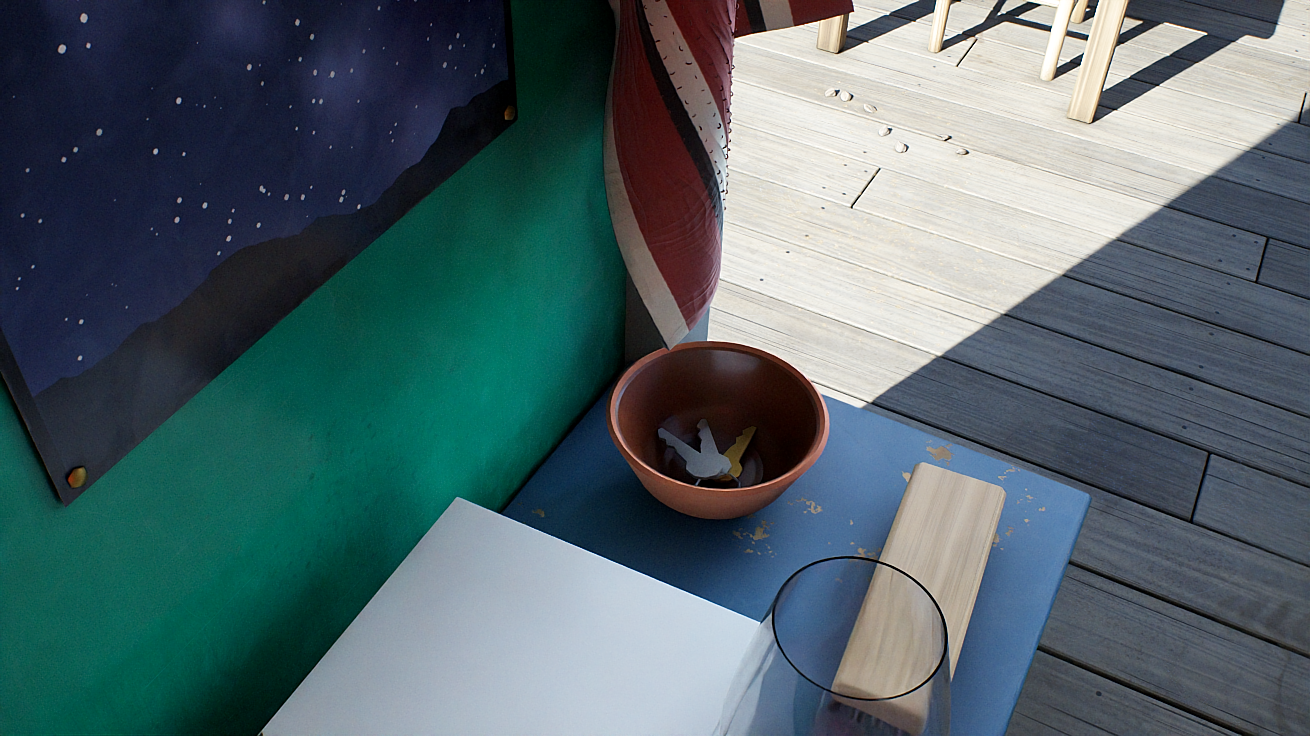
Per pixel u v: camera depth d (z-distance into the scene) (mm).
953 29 2610
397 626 543
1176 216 2111
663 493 691
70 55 351
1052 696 1385
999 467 766
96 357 400
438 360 607
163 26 378
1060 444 1686
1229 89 2456
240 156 429
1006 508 741
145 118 384
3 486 386
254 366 479
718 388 767
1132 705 1378
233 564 512
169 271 417
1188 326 1887
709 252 608
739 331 1845
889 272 1966
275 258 465
